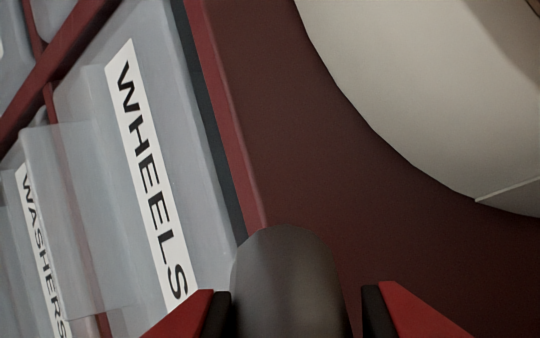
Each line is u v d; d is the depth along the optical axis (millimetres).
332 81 161
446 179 164
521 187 158
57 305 250
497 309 165
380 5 143
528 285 171
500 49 132
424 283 159
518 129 143
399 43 144
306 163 154
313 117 157
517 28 135
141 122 179
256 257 107
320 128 157
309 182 153
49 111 232
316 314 89
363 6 146
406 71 147
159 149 174
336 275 108
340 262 152
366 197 158
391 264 157
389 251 157
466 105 144
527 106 137
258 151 150
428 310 86
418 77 146
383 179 161
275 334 84
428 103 148
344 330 90
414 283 158
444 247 163
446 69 141
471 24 132
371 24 147
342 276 151
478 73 137
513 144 147
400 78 149
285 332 84
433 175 164
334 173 156
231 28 154
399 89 151
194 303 94
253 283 100
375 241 156
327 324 87
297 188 152
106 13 195
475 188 164
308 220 151
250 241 116
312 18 158
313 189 153
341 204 155
